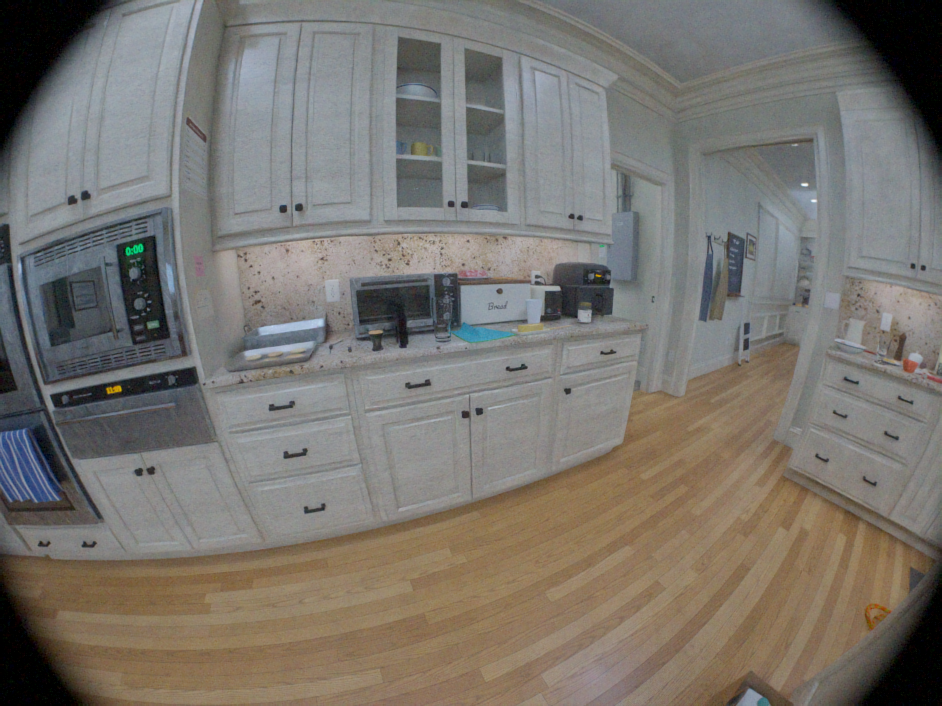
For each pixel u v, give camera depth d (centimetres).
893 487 66.3
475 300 144.5
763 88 116.7
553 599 98.2
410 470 123.4
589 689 62.1
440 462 128.2
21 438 40.7
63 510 56.6
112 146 44.2
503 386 131.9
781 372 322.7
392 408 113.3
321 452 105.4
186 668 51.7
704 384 298.0
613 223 299.1
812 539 88.8
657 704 51.6
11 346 38.0
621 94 174.2
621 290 321.7
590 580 104.5
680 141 205.7
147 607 66.8
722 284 284.9
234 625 75.1
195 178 71.6
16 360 40.1
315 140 94.0
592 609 91.4
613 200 301.5
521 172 133.7
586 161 143.3
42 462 48.4
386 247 149.5
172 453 80.6
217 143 77.9
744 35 83.8
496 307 150.2
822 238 123.2
